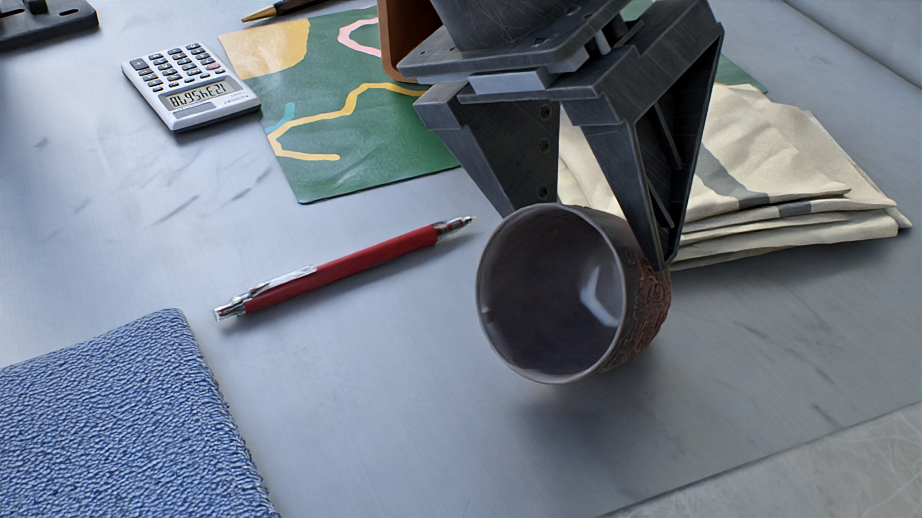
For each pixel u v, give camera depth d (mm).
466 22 408
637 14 757
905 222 549
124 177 606
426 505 415
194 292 522
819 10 742
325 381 471
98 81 697
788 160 582
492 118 467
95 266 541
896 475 289
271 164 613
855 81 676
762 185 560
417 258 540
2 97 683
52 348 492
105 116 661
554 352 469
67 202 587
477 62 411
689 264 528
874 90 667
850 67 691
